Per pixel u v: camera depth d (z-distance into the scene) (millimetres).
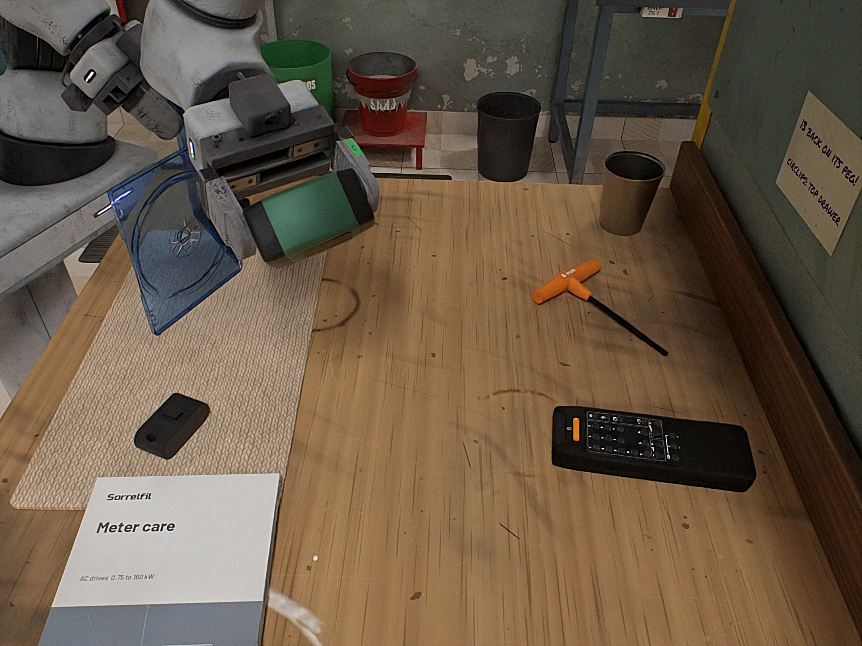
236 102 492
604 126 2986
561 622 516
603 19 2057
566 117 2967
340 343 735
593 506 590
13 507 581
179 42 527
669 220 917
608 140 3015
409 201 943
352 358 718
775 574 546
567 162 2522
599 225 906
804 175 629
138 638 487
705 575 545
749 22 759
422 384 692
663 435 618
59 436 633
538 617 518
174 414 621
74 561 528
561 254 858
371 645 501
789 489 605
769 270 734
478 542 564
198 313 761
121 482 579
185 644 484
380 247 864
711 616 520
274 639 504
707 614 522
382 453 629
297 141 516
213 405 663
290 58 2796
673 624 516
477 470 616
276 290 792
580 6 2682
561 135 2675
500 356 723
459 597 529
